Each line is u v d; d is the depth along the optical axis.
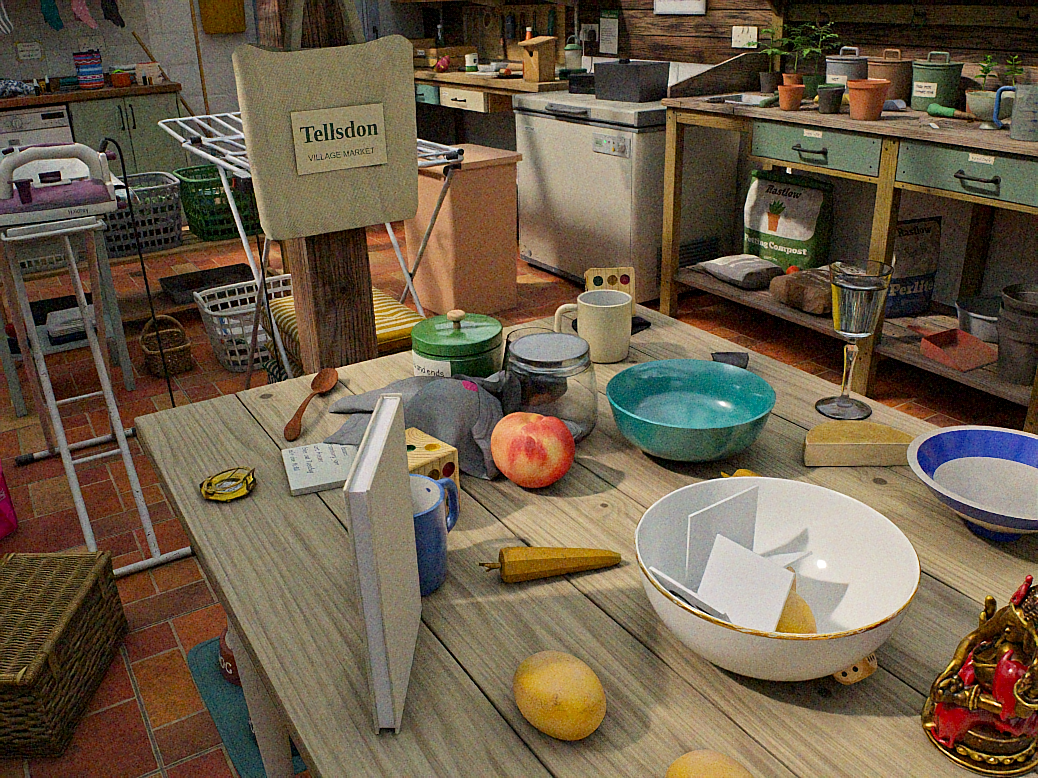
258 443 1.124
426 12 6.188
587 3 4.620
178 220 3.665
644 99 3.773
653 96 3.805
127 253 3.581
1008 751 0.608
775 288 3.280
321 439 1.129
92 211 1.685
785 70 3.595
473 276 3.751
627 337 1.325
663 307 3.735
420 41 5.769
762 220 3.599
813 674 0.654
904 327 3.025
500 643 0.762
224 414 1.207
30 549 2.274
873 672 0.666
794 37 3.556
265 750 1.382
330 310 1.627
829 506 0.802
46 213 1.652
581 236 4.033
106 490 2.550
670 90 3.394
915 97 2.923
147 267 4.773
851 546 0.785
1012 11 2.754
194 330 3.802
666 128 3.449
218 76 5.599
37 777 1.579
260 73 1.360
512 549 0.838
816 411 1.161
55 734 1.607
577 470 1.037
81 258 3.584
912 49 3.128
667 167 3.500
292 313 2.688
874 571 0.756
